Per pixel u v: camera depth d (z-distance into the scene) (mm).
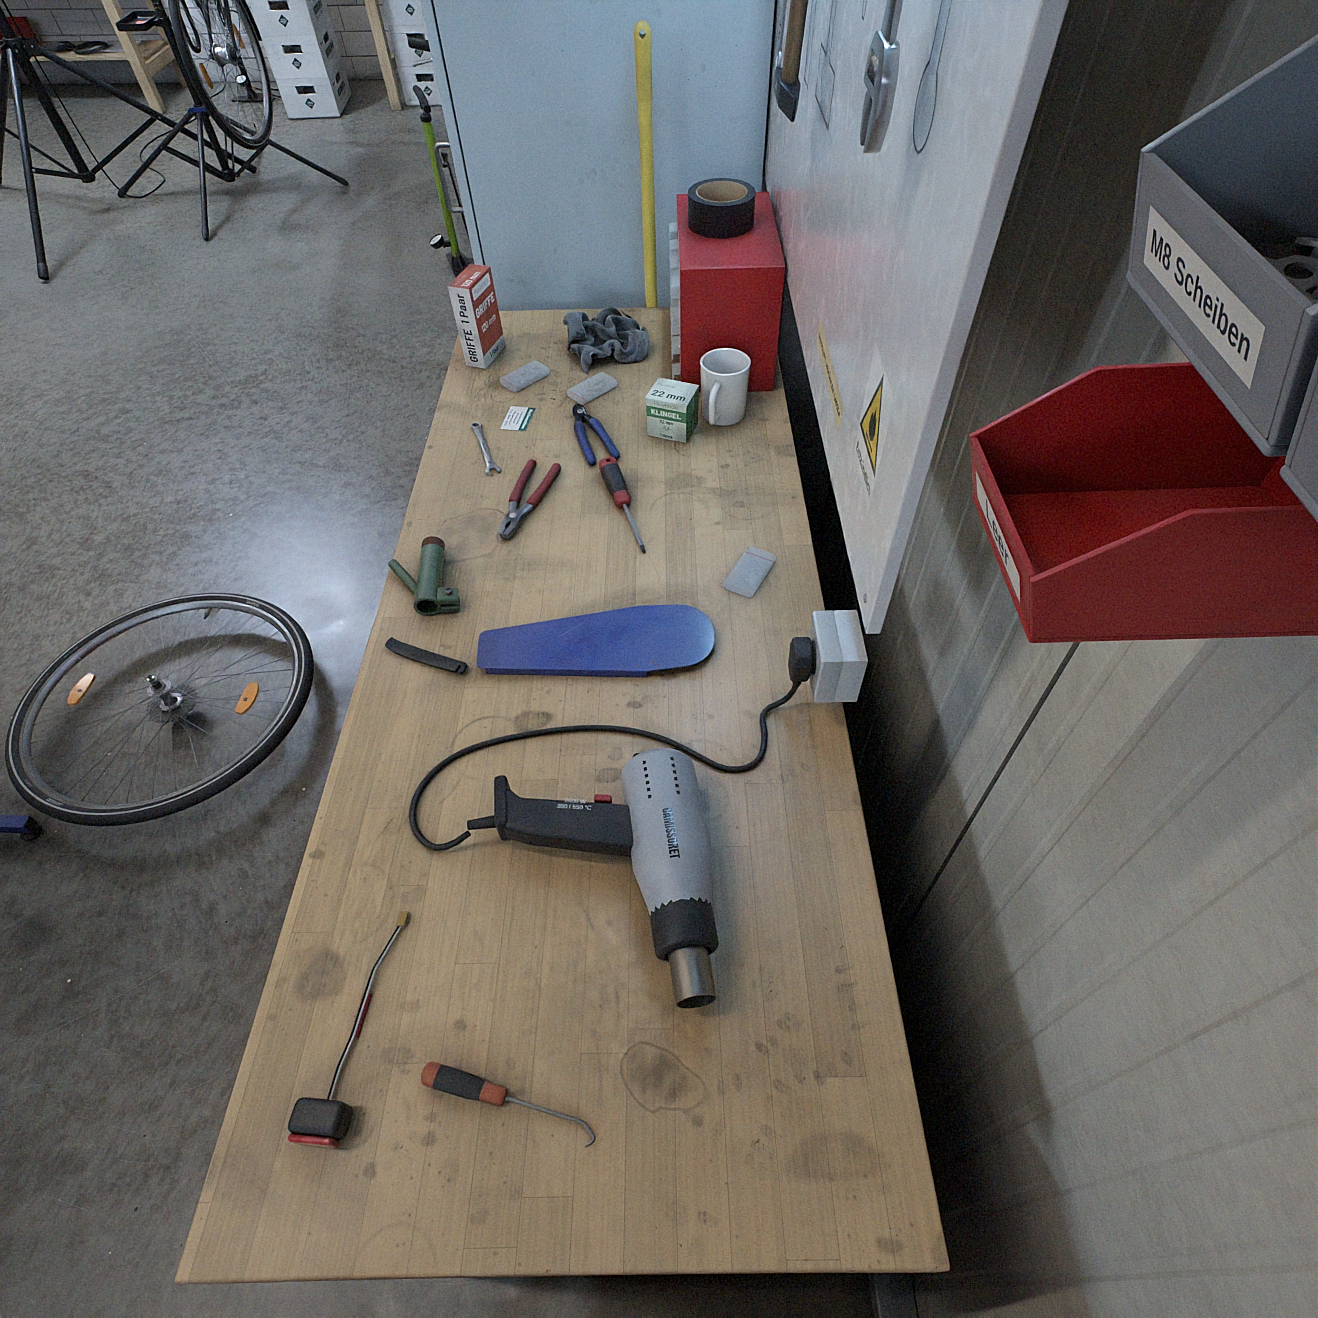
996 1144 901
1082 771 690
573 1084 698
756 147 1419
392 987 754
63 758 1950
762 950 767
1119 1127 648
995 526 372
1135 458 399
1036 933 786
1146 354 590
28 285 3501
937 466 1046
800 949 767
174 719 1950
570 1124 679
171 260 3633
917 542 1132
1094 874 675
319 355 3100
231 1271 624
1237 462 402
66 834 1820
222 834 1810
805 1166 657
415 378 2985
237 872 1751
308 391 2944
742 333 1285
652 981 751
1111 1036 655
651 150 1354
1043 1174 786
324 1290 1295
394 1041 724
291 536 2442
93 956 1643
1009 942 850
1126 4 609
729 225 1252
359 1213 644
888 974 751
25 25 4879
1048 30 405
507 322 1534
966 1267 1009
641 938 777
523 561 1116
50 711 2040
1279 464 400
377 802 879
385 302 3356
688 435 1277
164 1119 1454
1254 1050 495
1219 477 409
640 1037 721
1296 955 460
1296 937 459
